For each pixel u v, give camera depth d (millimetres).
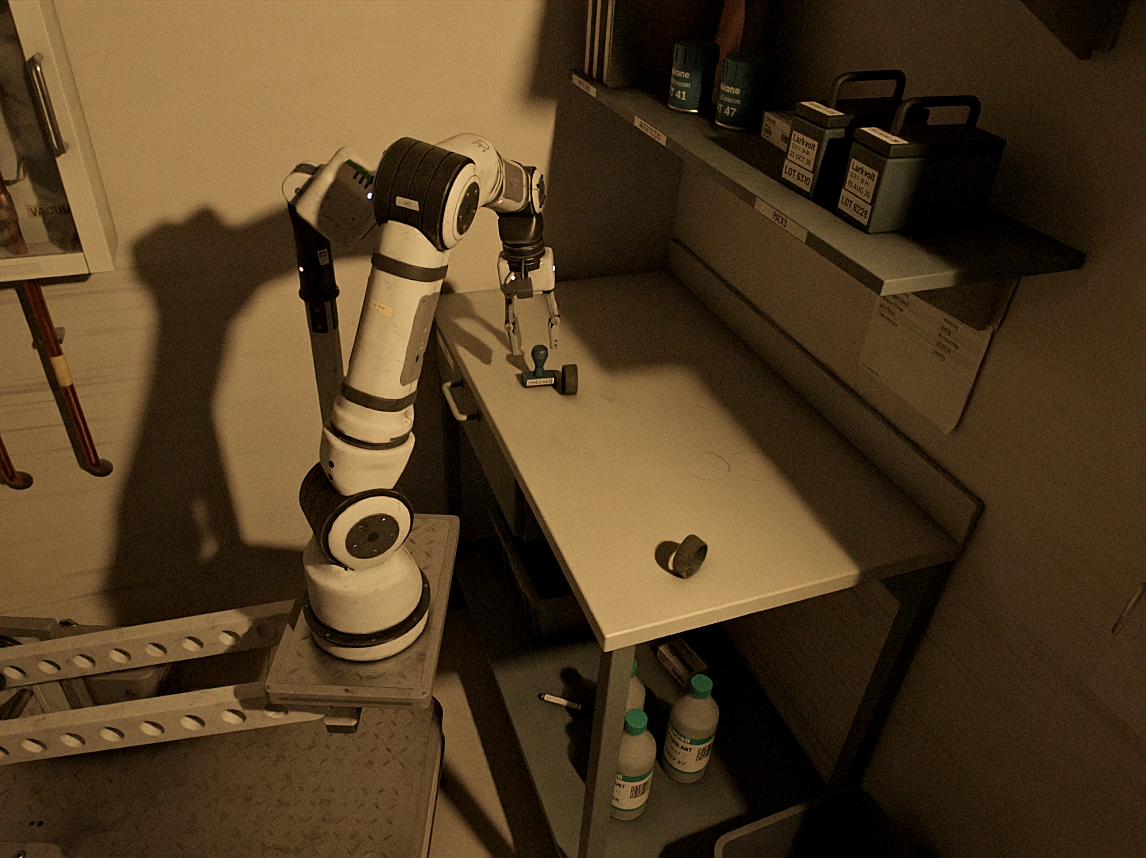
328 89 1421
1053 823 1100
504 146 1583
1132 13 836
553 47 1512
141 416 1633
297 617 1155
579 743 1644
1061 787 1078
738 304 1586
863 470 1280
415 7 1397
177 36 1303
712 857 1473
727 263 1633
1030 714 1106
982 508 1125
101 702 1514
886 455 1262
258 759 1536
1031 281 996
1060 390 983
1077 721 1038
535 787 1573
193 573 1886
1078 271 937
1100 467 951
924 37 1087
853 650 1453
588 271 1802
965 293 1016
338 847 1412
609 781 1188
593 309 1667
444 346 1635
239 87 1372
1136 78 842
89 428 1610
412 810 1471
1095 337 931
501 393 1403
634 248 1810
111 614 1871
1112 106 870
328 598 1045
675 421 1362
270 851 1401
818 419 1388
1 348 1472
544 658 1809
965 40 1028
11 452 1583
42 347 1495
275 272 1566
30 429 1571
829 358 1382
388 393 936
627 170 1700
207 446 1720
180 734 1177
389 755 1556
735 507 1193
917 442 1221
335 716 1211
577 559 1092
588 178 1680
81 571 1782
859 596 1412
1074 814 1065
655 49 1407
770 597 1062
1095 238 911
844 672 1489
